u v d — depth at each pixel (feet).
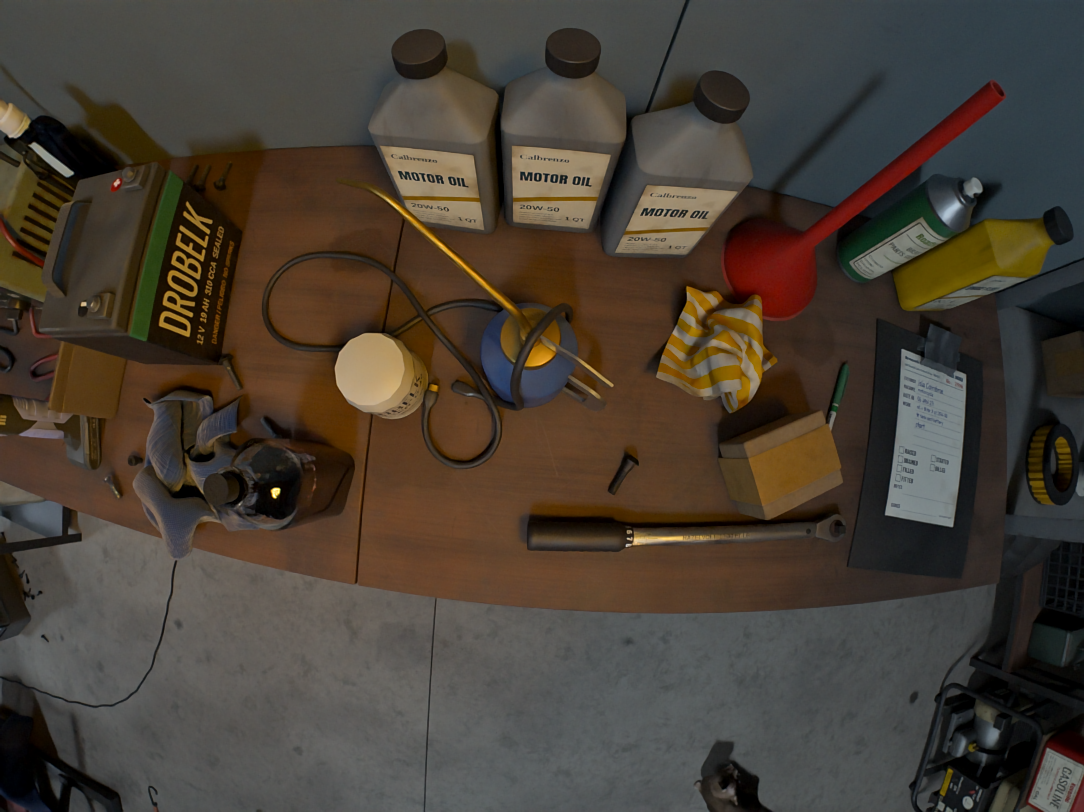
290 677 4.006
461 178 1.257
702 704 4.073
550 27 1.091
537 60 1.225
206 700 3.898
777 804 3.849
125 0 0.820
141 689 3.855
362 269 1.596
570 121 1.051
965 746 3.408
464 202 1.397
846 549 1.484
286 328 1.557
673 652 4.163
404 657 4.096
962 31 0.727
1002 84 0.816
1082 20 0.490
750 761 3.955
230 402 1.511
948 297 1.416
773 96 1.207
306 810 3.732
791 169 1.553
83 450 1.371
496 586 1.447
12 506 3.793
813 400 1.566
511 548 1.467
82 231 1.029
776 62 1.068
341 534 1.457
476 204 1.398
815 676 4.119
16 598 3.798
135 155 1.635
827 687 4.095
